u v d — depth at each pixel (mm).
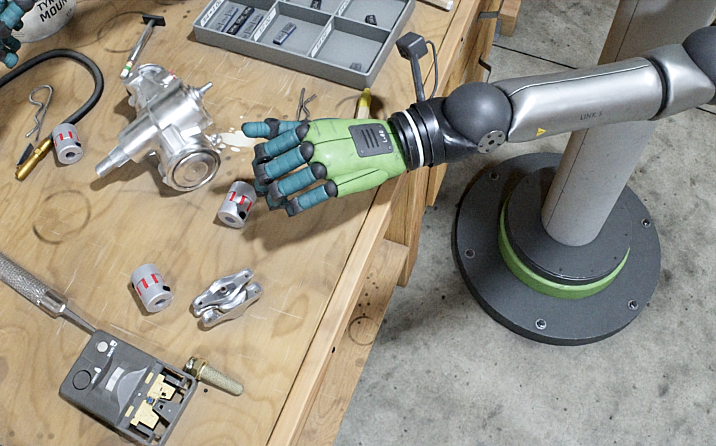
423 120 634
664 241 1691
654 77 688
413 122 634
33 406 602
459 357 1540
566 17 2135
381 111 784
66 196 728
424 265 1665
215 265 681
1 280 673
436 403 1484
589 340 1524
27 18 826
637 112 697
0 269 669
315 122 621
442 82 823
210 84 704
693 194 1767
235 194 690
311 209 715
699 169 1812
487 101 633
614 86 676
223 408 604
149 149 697
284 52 799
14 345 634
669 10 922
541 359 1533
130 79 735
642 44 998
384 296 1393
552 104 655
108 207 720
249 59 832
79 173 744
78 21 882
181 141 683
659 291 1616
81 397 590
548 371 1517
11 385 612
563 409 1468
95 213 716
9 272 667
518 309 1550
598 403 1473
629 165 1261
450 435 1445
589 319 1532
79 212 717
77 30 872
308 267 679
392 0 881
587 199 1364
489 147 655
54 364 624
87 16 886
